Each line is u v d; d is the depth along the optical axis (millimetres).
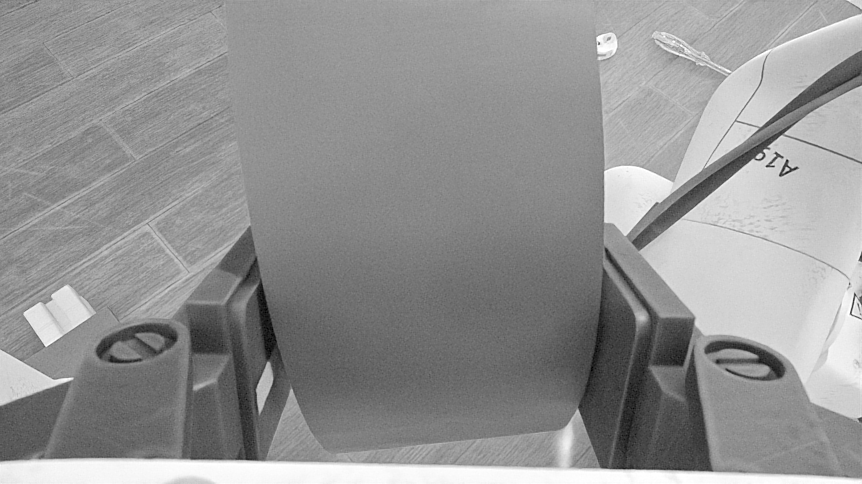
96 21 682
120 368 64
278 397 98
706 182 201
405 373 92
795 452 56
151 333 72
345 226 79
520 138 78
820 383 311
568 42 77
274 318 84
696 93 714
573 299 86
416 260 82
